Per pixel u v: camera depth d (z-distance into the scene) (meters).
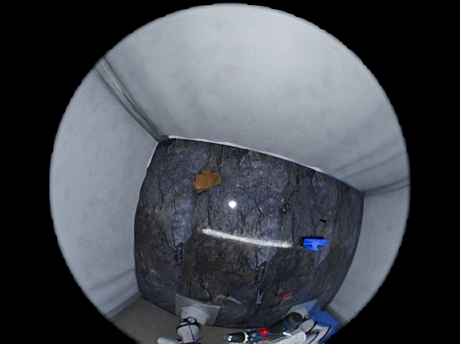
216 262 0.461
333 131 0.245
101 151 0.219
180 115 0.387
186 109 0.358
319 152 0.385
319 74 0.105
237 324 0.352
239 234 0.487
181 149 0.568
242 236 0.485
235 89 0.247
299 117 0.275
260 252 0.468
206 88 0.251
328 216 0.488
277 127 0.359
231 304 0.403
